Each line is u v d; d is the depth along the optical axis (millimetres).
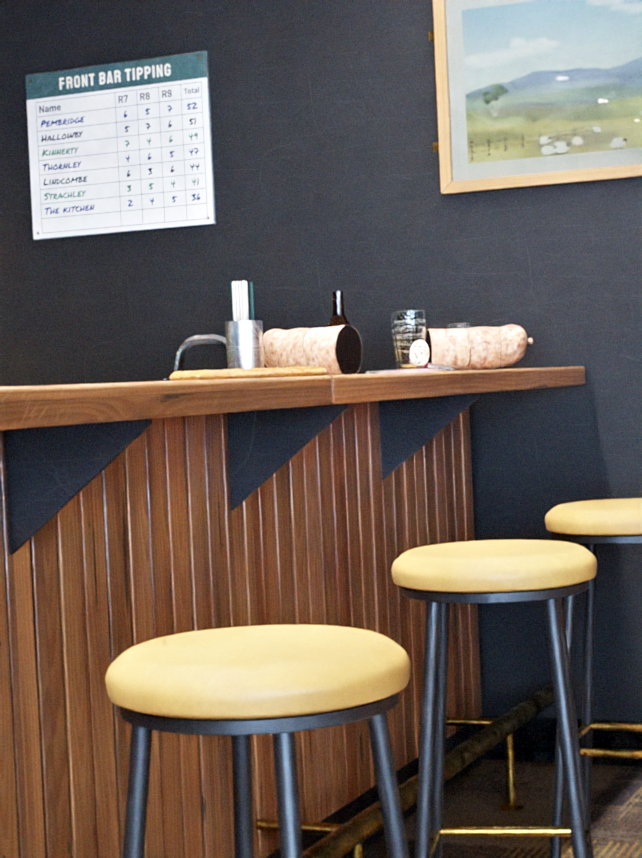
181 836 2986
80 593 2694
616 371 4471
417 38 4648
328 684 1766
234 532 3218
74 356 5129
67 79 5080
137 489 2874
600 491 4502
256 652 1832
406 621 4068
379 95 4700
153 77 4964
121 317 5058
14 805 2505
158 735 2927
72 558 2675
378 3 4689
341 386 2878
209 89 4902
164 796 2933
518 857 3694
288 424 3149
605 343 4479
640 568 4469
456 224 4628
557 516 3608
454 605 4402
